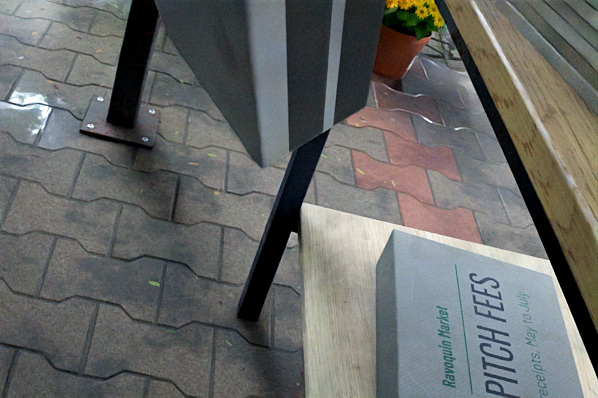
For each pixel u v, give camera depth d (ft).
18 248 4.458
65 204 4.900
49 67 6.147
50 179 5.049
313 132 0.261
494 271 3.816
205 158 5.782
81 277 4.437
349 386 3.268
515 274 3.850
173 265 4.759
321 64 0.218
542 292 3.795
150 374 4.035
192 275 4.741
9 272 4.285
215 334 4.418
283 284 4.929
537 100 1.381
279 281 4.940
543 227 1.488
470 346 3.311
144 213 5.067
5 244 4.450
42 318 4.100
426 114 7.501
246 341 4.449
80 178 5.152
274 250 4.288
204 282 4.724
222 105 0.266
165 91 6.378
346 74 0.235
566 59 1.531
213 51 0.228
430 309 3.433
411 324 3.315
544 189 1.234
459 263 3.781
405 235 3.834
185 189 5.409
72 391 3.788
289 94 0.223
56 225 4.719
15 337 3.938
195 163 5.693
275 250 4.288
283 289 4.896
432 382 3.068
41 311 4.137
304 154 3.956
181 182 5.459
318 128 0.260
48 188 4.971
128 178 5.310
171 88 6.446
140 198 5.178
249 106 0.225
